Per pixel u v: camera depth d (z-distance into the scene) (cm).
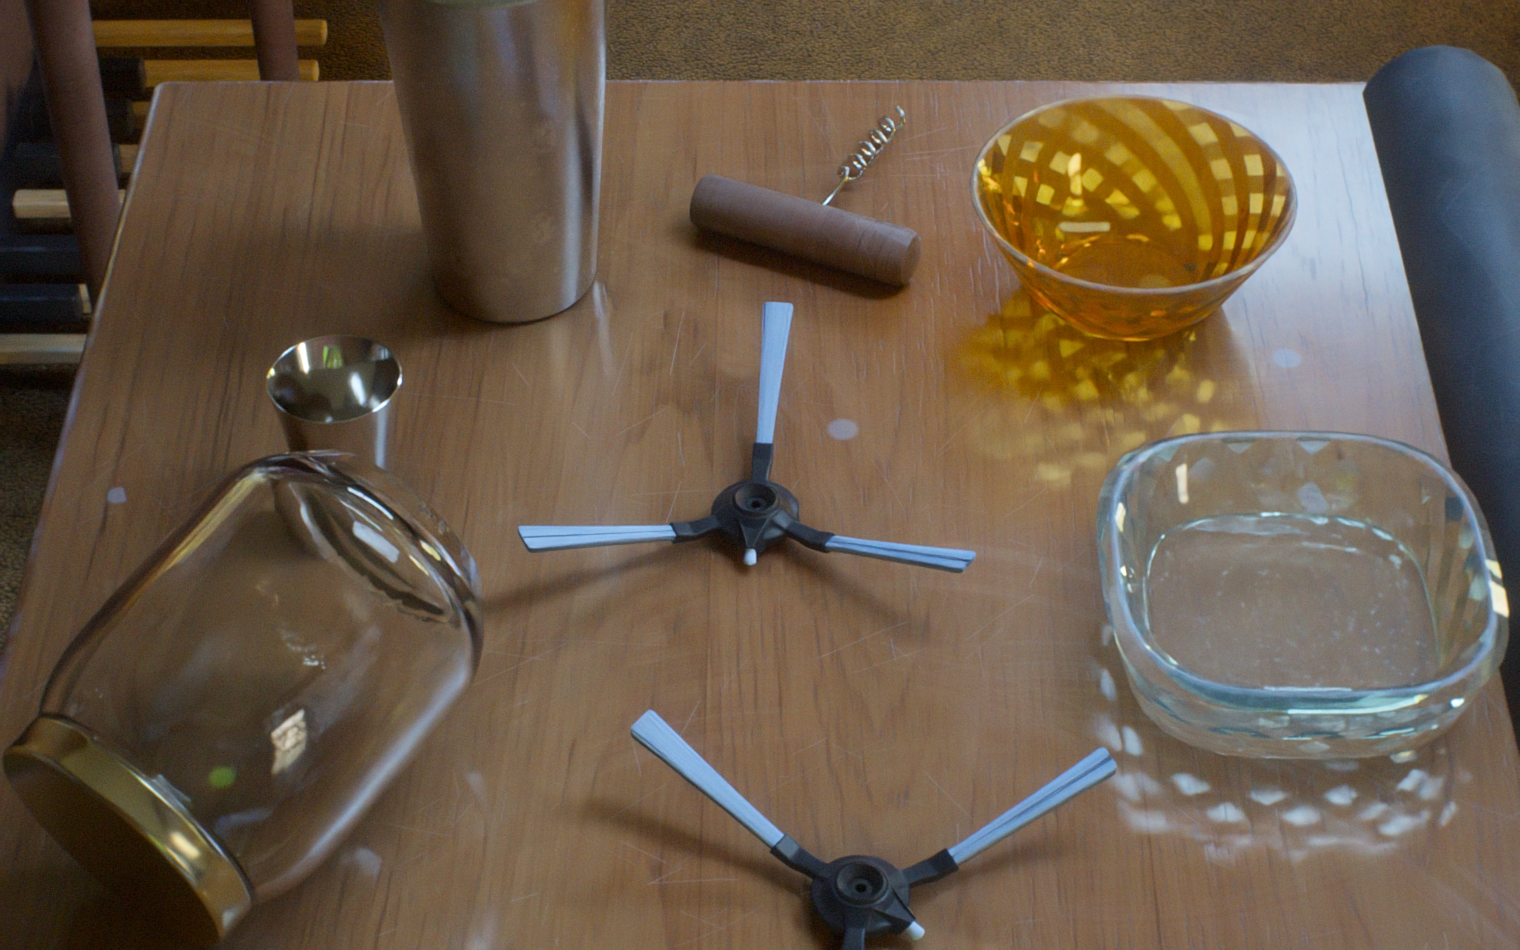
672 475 105.0
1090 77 294.1
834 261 112.2
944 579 101.1
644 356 109.7
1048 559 101.8
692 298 112.1
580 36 102.9
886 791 94.2
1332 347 109.9
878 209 116.1
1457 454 105.0
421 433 106.7
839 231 111.7
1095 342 110.1
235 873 85.3
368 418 99.8
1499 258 110.2
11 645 99.1
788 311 107.1
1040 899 90.9
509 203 106.6
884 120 118.7
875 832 92.9
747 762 95.1
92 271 234.6
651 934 90.0
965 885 91.3
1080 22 301.1
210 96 121.9
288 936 90.0
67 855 92.4
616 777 94.6
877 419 107.1
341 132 120.0
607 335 110.6
